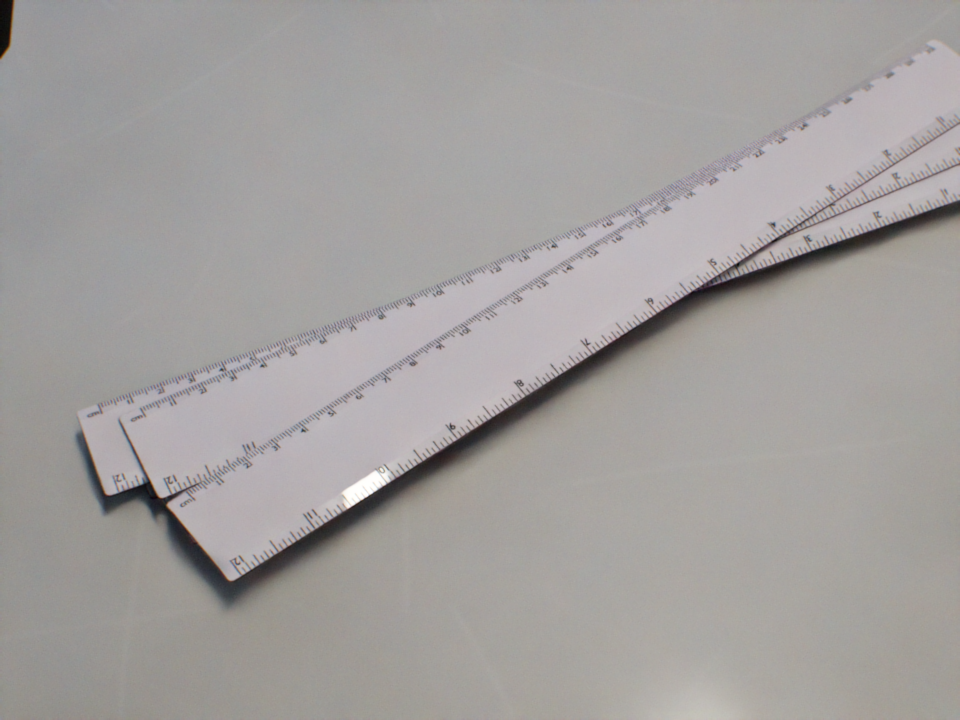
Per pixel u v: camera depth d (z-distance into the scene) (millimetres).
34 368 664
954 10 753
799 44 744
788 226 672
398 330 652
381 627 600
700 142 715
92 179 715
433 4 763
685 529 617
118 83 744
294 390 639
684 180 697
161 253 692
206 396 639
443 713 582
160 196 708
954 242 683
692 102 727
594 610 601
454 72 741
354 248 690
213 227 699
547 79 737
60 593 611
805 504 621
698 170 700
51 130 731
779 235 670
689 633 595
